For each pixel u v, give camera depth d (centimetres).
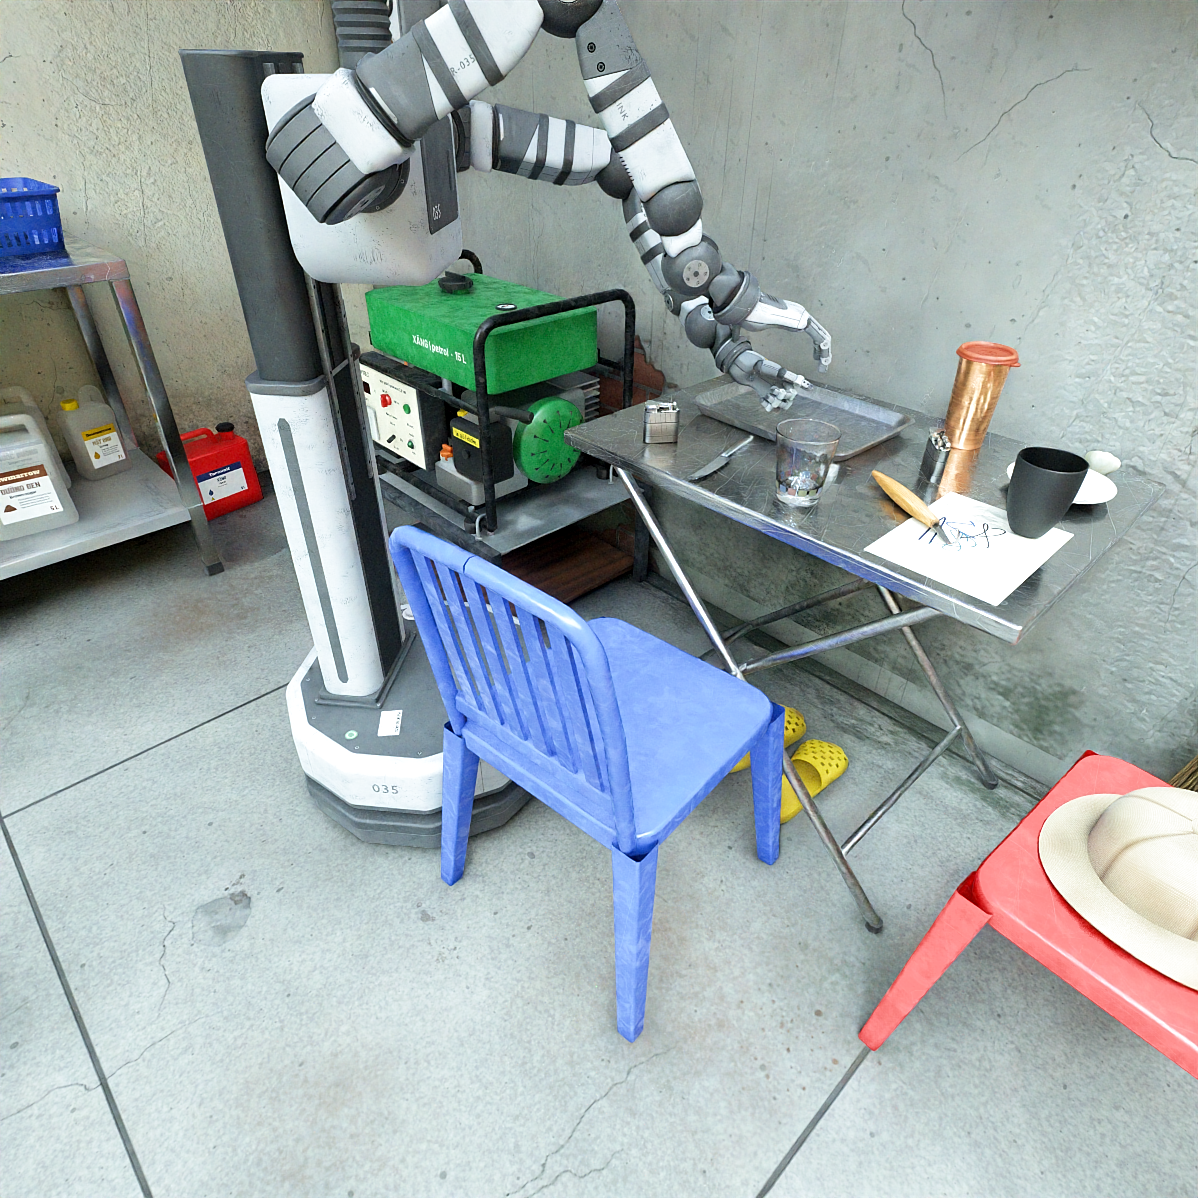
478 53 73.5
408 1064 114.4
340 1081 112.4
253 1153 104.8
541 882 140.2
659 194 82.7
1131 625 136.0
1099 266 118.9
